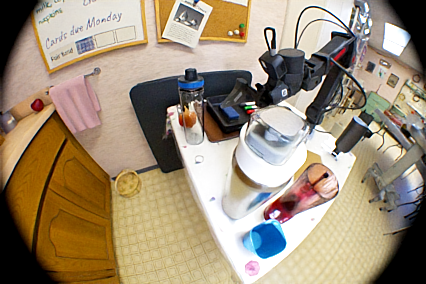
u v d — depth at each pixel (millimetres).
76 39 307
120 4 321
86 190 546
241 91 293
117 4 314
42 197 224
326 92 358
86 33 321
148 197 939
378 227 512
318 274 437
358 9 463
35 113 305
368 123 1716
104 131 691
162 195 969
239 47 757
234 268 214
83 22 280
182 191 1015
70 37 283
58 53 285
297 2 539
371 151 1385
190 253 651
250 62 875
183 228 785
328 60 223
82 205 451
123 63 523
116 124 712
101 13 303
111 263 408
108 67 492
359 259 386
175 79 657
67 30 254
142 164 1049
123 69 542
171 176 1116
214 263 607
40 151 271
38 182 221
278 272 524
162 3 405
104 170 873
